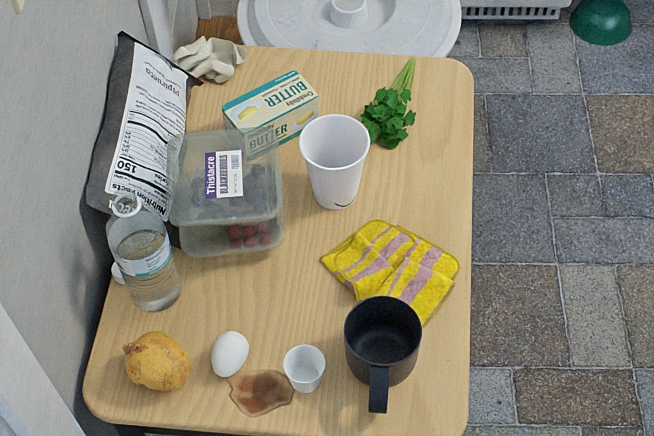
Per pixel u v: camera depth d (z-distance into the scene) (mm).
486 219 2142
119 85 1224
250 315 1144
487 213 2152
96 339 1128
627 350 1950
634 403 1883
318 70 1375
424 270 1148
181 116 1273
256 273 1178
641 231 2119
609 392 1897
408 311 1071
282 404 1076
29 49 944
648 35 2472
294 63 1384
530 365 1933
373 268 1148
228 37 2479
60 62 1044
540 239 2110
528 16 2469
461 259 1186
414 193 1246
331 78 1366
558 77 2390
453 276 1170
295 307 1149
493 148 2261
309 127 1177
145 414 1072
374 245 1186
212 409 1074
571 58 2428
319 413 1070
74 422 1051
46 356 1002
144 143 1198
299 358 1088
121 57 1256
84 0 1134
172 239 1195
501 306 2013
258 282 1170
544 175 2212
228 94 1350
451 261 1182
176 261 1189
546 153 2250
